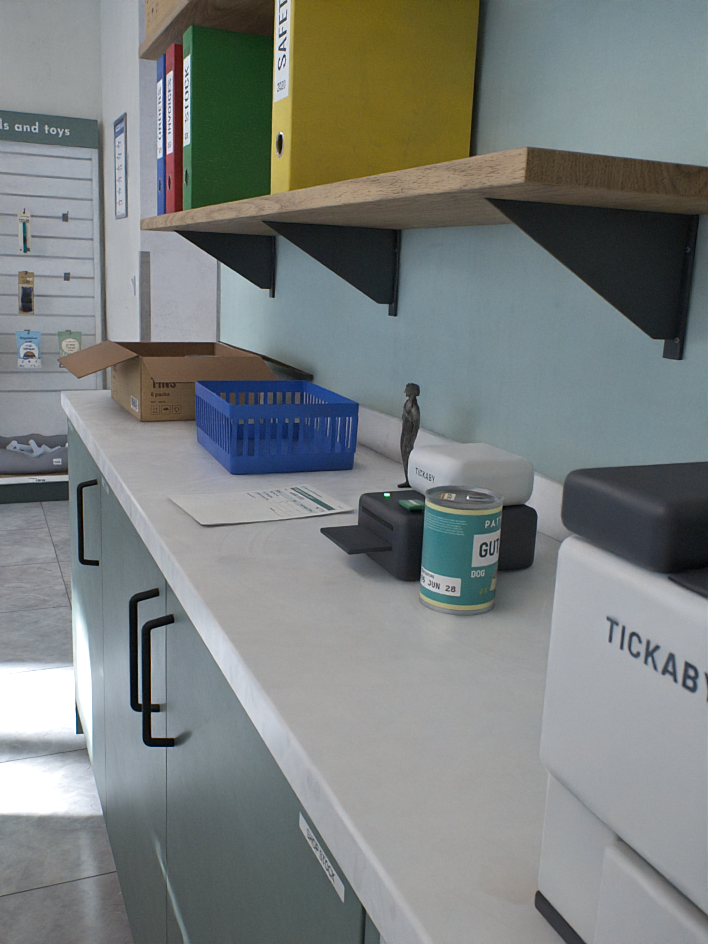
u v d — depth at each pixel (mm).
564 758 406
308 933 637
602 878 382
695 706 329
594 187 680
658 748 349
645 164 693
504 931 442
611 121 999
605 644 376
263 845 734
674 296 904
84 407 1921
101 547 1650
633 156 969
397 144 1206
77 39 4506
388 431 1535
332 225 1455
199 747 945
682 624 334
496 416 1248
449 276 1352
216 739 871
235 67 1637
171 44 1894
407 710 660
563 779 409
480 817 534
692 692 330
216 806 884
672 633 339
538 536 1117
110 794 1691
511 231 1193
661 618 344
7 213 4520
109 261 4618
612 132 999
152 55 2004
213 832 902
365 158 1191
